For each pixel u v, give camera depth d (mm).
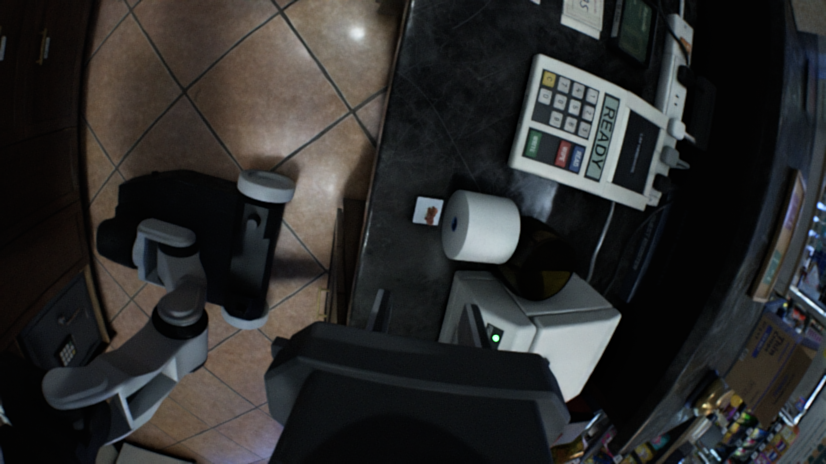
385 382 102
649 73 346
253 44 978
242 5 914
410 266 396
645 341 537
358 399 94
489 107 339
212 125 1057
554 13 305
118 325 1284
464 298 364
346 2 975
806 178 239
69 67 708
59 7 528
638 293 458
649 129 328
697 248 449
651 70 345
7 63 393
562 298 358
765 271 251
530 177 377
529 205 391
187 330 620
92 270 1139
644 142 333
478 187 372
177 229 910
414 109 329
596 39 321
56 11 522
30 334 653
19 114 515
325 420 84
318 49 1025
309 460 70
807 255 701
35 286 683
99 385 373
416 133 338
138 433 1617
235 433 1677
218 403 1557
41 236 721
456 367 110
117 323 1279
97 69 862
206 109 1031
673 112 348
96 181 1025
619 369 523
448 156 353
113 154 1006
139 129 999
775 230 241
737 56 328
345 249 837
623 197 350
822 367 953
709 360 316
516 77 330
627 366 533
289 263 1304
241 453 1771
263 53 997
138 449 1587
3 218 513
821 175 605
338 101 1105
